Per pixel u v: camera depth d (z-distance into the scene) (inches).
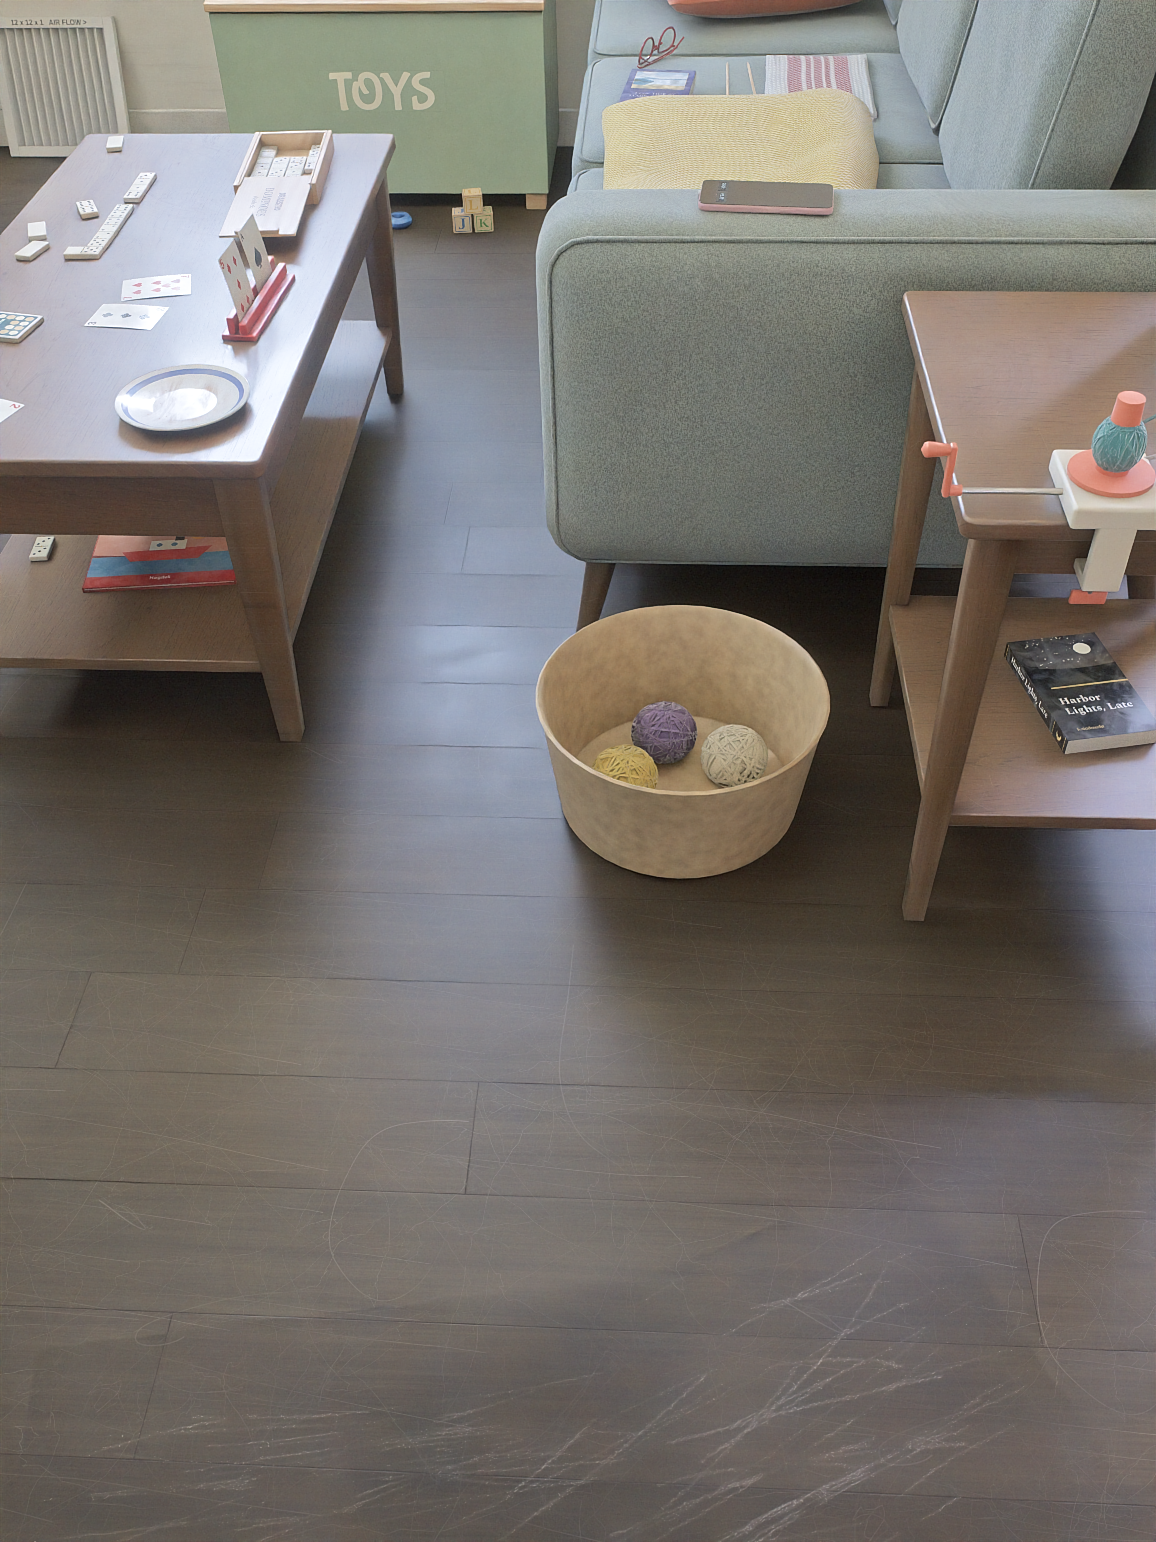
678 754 68.11
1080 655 63.80
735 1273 50.33
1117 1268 50.23
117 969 60.98
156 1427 46.73
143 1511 44.82
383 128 117.22
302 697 74.18
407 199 123.77
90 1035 58.44
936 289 60.71
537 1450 45.99
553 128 123.80
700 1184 52.94
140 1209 52.58
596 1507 44.68
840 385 63.96
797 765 60.70
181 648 69.13
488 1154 54.03
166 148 86.49
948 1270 50.28
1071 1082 55.96
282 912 63.22
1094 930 61.65
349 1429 46.58
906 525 64.95
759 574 81.60
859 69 93.29
